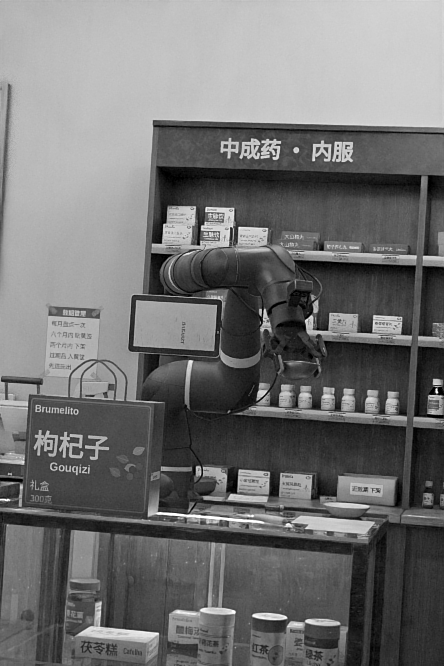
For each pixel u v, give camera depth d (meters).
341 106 4.963
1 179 5.188
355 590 2.755
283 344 2.930
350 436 4.903
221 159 4.766
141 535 2.847
